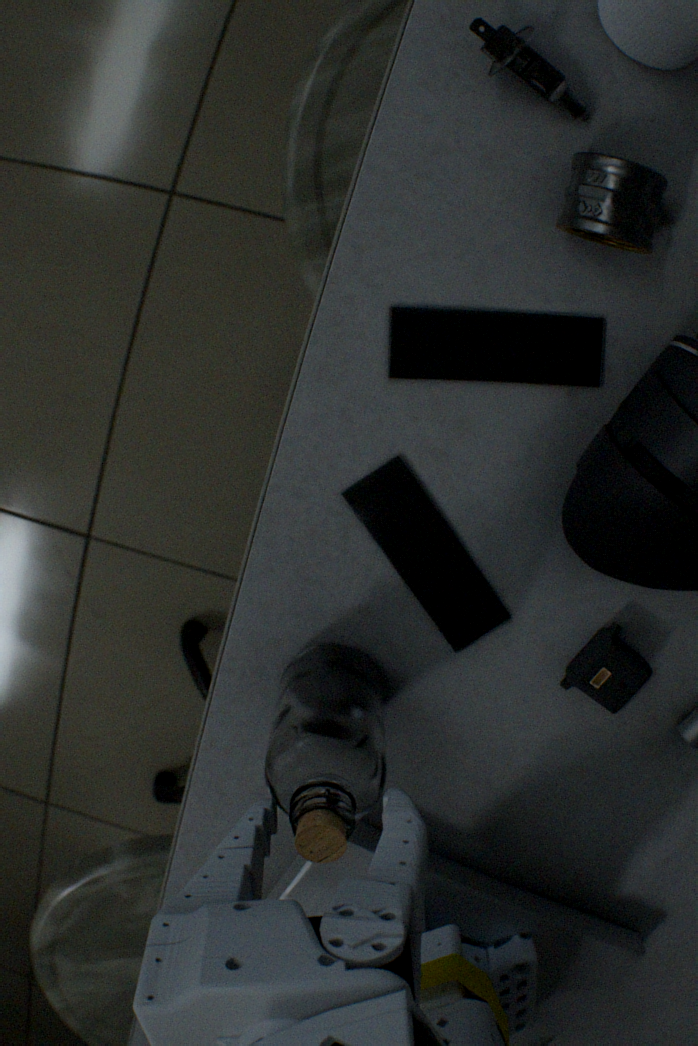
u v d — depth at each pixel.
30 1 0.911
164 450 1.084
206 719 0.339
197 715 1.191
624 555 0.282
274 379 1.058
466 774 0.345
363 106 0.495
